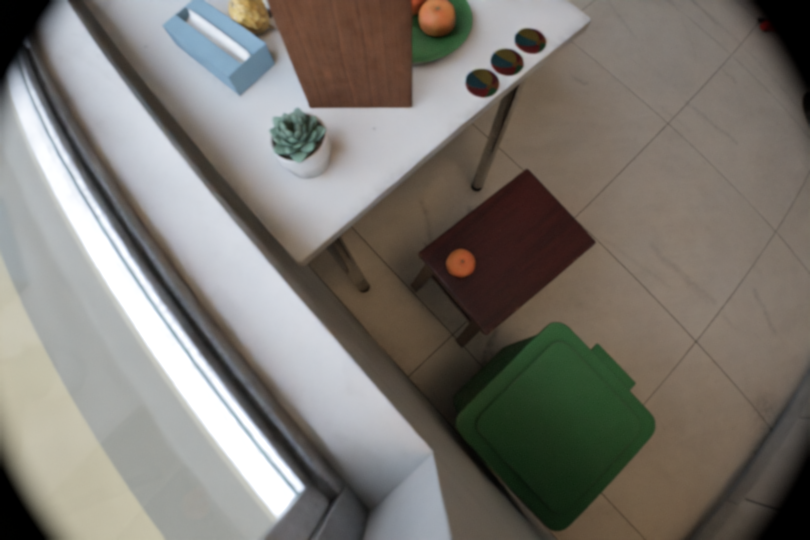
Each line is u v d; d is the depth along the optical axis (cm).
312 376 42.8
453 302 102.8
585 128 141.7
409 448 41.0
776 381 119.9
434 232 134.2
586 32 151.6
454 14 60.3
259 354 43.4
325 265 132.5
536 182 90.1
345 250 83.2
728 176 136.7
